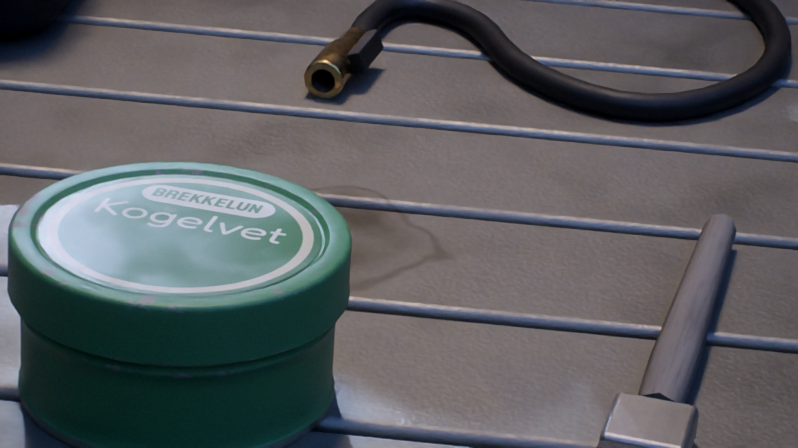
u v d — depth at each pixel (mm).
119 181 614
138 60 816
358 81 811
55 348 567
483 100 802
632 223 717
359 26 830
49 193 602
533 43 856
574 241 702
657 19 888
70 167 729
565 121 789
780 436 602
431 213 720
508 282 674
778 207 734
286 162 743
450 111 791
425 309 657
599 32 871
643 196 736
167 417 564
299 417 583
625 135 781
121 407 565
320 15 869
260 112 786
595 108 793
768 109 810
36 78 795
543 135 780
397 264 680
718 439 599
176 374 558
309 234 591
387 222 706
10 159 732
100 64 810
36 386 581
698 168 759
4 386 602
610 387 620
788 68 848
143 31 843
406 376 619
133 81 798
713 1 911
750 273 689
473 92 808
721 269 672
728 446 596
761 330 656
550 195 732
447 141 767
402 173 741
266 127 768
